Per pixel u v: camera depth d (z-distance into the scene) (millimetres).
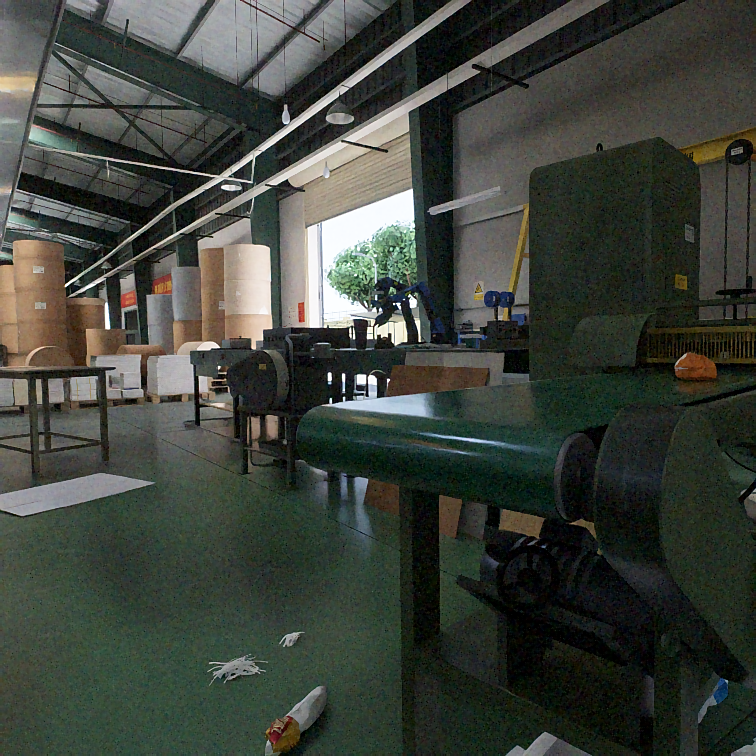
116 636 1877
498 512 2973
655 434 529
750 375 1580
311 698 1443
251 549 2666
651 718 889
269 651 1771
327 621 1958
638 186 2292
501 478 655
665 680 819
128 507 3403
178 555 2603
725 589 663
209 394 10311
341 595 2160
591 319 1951
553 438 636
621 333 1817
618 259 2362
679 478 531
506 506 675
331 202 11404
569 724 929
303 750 1335
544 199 2582
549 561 837
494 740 1359
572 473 629
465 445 699
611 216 2374
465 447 697
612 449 543
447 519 2836
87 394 9114
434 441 733
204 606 2086
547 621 989
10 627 1949
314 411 933
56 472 4406
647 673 869
